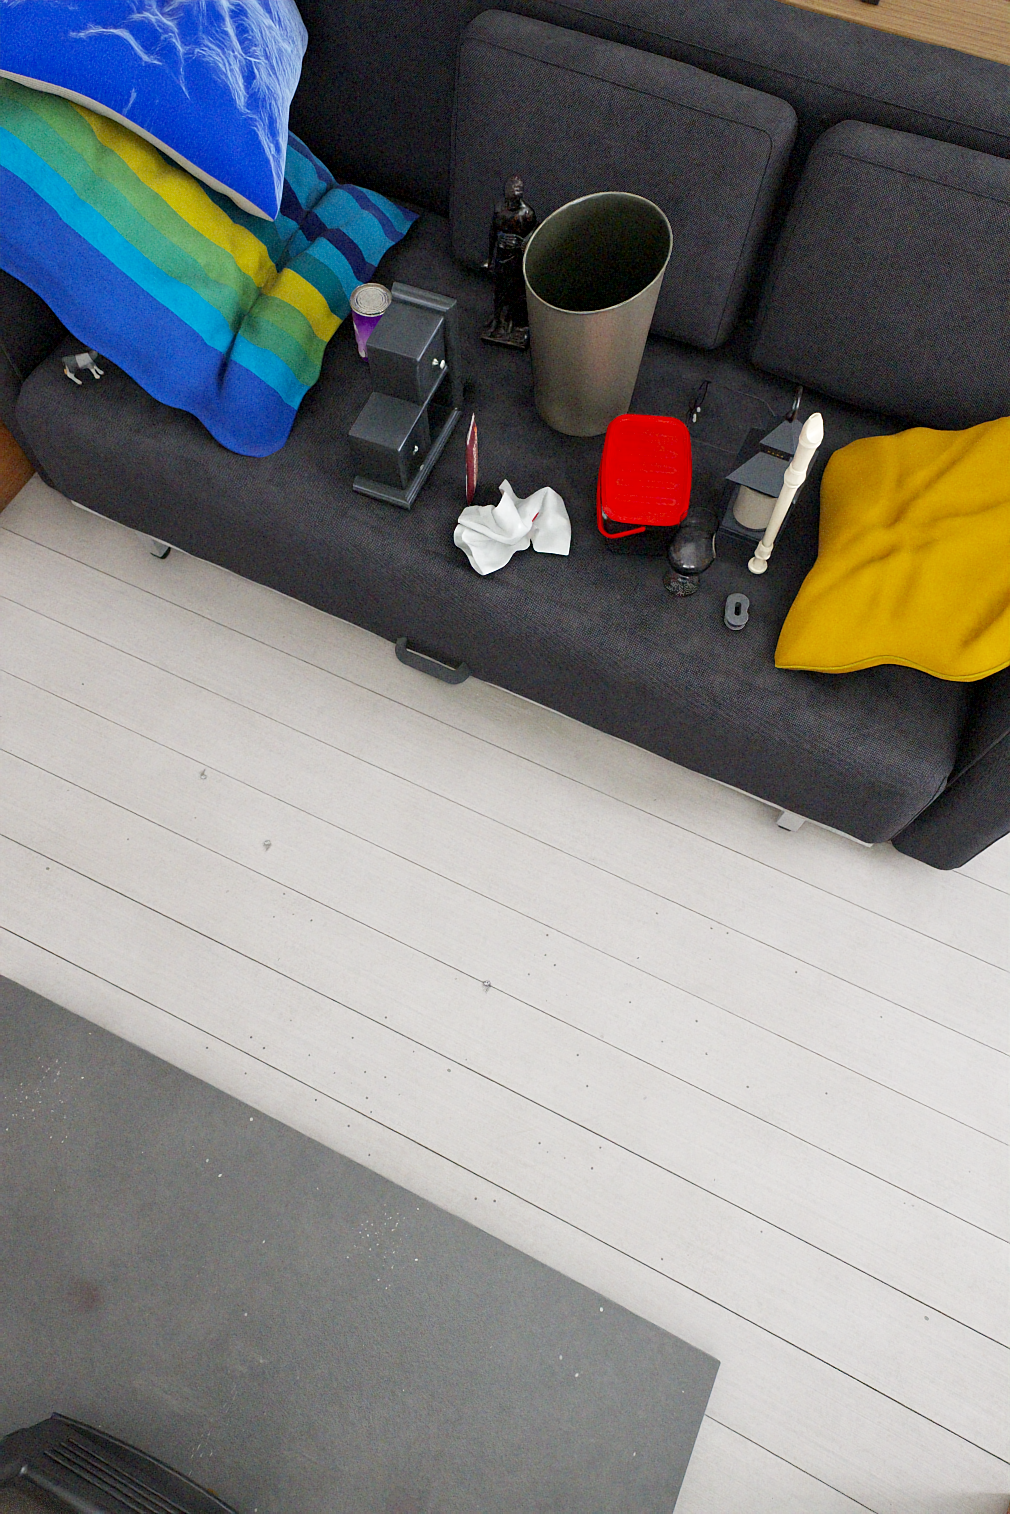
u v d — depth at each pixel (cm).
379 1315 151.5
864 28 152.2
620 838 187.5
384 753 194.3
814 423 132.4
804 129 155.6
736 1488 146.8
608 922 180.8
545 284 160.2
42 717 196.7
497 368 178.5
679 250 164.1
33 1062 166.1
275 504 166.3
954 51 149.9
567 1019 173.6
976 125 146.2
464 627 165.3
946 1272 158.4
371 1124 166.3
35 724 196.1
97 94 148.0
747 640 155.9
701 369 179.0
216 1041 171.5
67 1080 164.9
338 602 178.8
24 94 148.9
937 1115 168.0
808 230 154.4
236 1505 142.1
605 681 160.0
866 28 152.3
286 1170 159.6
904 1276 158.1
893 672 154.0
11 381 181.1
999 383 158.1
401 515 165.2
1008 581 134.0
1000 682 149.8
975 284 149.3
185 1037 171.8
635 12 154.8
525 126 160.2
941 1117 167.8
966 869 185.8
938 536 141.3
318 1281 153.3
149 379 164.7
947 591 137.6
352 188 183.1
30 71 143.9
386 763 193.4
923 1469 148.1
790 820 182.0
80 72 145.2
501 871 184.6
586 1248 159.1
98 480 181.3
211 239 163.4
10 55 141.8
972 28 164.7
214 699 198.8
